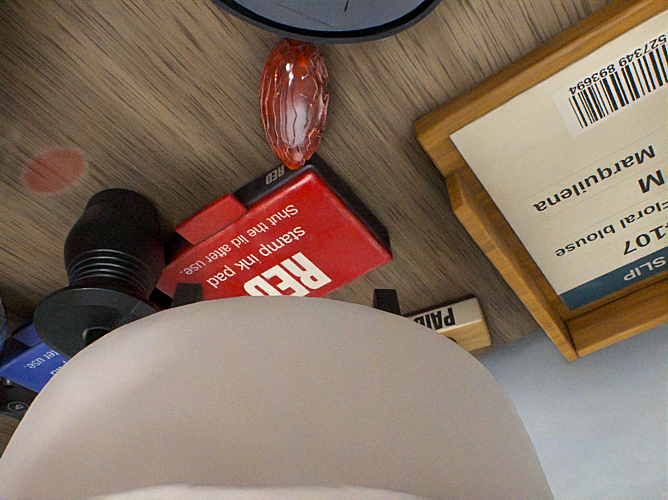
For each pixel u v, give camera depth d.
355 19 0.164
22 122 0.264
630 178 0.301
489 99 0.263
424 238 0.338
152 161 0.284
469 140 0.276
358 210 0.303
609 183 0.303
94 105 0.261
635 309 0.364
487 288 0.374
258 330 0.082
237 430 0.067
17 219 0.302
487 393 0.088
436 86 0.270
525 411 0.414
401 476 0.065
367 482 0.063
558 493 0.378
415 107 0.277
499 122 0.270
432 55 0.259
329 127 0.280
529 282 0.333
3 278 0.330
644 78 0.261
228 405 0.070
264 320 0.084
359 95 0.269
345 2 0.162
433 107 0.277
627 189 0.307
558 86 0.260
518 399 0.420
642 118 0.276
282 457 0.064
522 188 0.300
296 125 0.249
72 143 0.274
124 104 0.262
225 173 0.293
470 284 0.370
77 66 0.248
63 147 0.275
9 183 0.286
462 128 0.272
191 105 0.265
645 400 0.375
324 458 0.065
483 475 0.071
